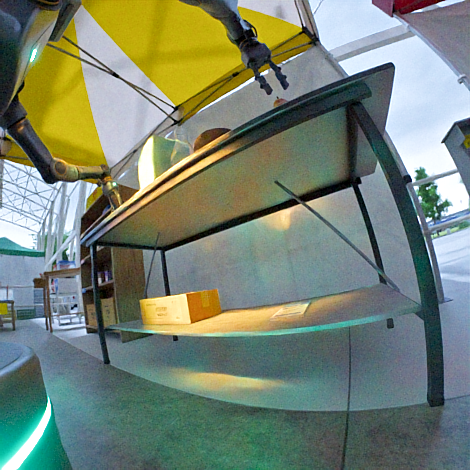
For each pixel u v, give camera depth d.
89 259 1.833
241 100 1.449
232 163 0.576
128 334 1.335
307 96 0.361
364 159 0.637
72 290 2.793
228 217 1.050
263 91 1.335
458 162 0.552
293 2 0.918
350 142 0.506
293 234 1.140
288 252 1.142
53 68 1.184
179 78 1.589
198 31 1.204
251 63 0.436
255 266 1.255
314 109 0.365
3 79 0.202
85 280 1.881
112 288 1.950
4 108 0.257
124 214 0.722
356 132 0.442
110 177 0.882
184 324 0.730
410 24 0.669
